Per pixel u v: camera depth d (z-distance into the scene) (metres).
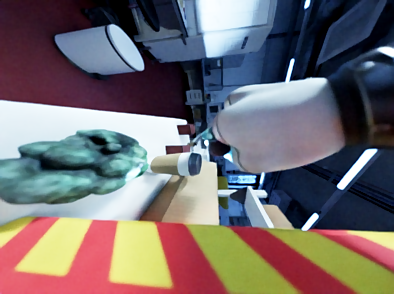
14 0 0.480
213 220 0.146
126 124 0.145
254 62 3.054
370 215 1.635
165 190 0.221
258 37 1.220
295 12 2.181
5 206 0.060
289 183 3.449
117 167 0.079
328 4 1.704
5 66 0.452
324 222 2.357
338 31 1.439
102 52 0.612
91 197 0.101
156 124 0.219
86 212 0.097
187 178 0.224
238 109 0.052
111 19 0.569
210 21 1.099
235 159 0.068
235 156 0.069
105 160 0.081
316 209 2.536
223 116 0.056
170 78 2.198
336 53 1.474
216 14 1.071
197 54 1.465
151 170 0.171
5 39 0.455
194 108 3.614
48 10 0.579
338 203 2.064
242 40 1.252
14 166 0.051
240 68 3.149
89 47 0.595
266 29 1.118
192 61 2.764
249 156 0.061
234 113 0.052
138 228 0.053
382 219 1.516
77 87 0.688
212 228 0.051
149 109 1.440
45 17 0.568
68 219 0.062
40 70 0.543
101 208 0.109
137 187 0.160
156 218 0.159
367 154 1.142
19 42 0.487
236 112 0.052
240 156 0.065
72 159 0.063
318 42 2.257
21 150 0.056
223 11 1.057
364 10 1.188
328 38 1.566
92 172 0.074
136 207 0.156
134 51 0.703
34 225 0.057
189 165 0.155
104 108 0.851
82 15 0.733
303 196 2.906
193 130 0.376
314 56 2.414
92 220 0.060
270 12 1.048
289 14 2.546
